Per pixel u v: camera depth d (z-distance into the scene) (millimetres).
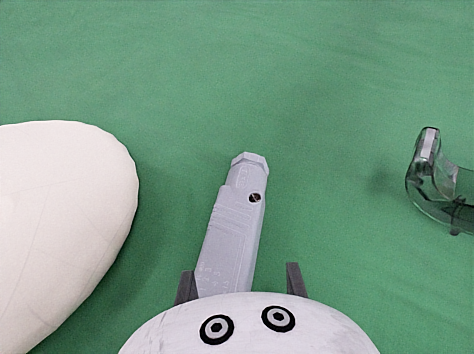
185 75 291
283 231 169
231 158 211
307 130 223
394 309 137
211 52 317
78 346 140
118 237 154
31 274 139
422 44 285
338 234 164
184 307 76
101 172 179
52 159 191
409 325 133
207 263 137
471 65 254
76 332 144
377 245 158
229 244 141
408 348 127
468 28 291
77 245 147
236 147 218
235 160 182
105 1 453
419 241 158
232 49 317
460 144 199
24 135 210
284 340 62
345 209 175
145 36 359
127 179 177
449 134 206
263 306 71
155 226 179
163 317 75
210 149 219
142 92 279
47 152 196
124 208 164
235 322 66
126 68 312
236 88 269
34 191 174
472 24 294
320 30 326
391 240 159
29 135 210
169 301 149
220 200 158
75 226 155
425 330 131
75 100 280
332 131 219
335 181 189
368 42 299
